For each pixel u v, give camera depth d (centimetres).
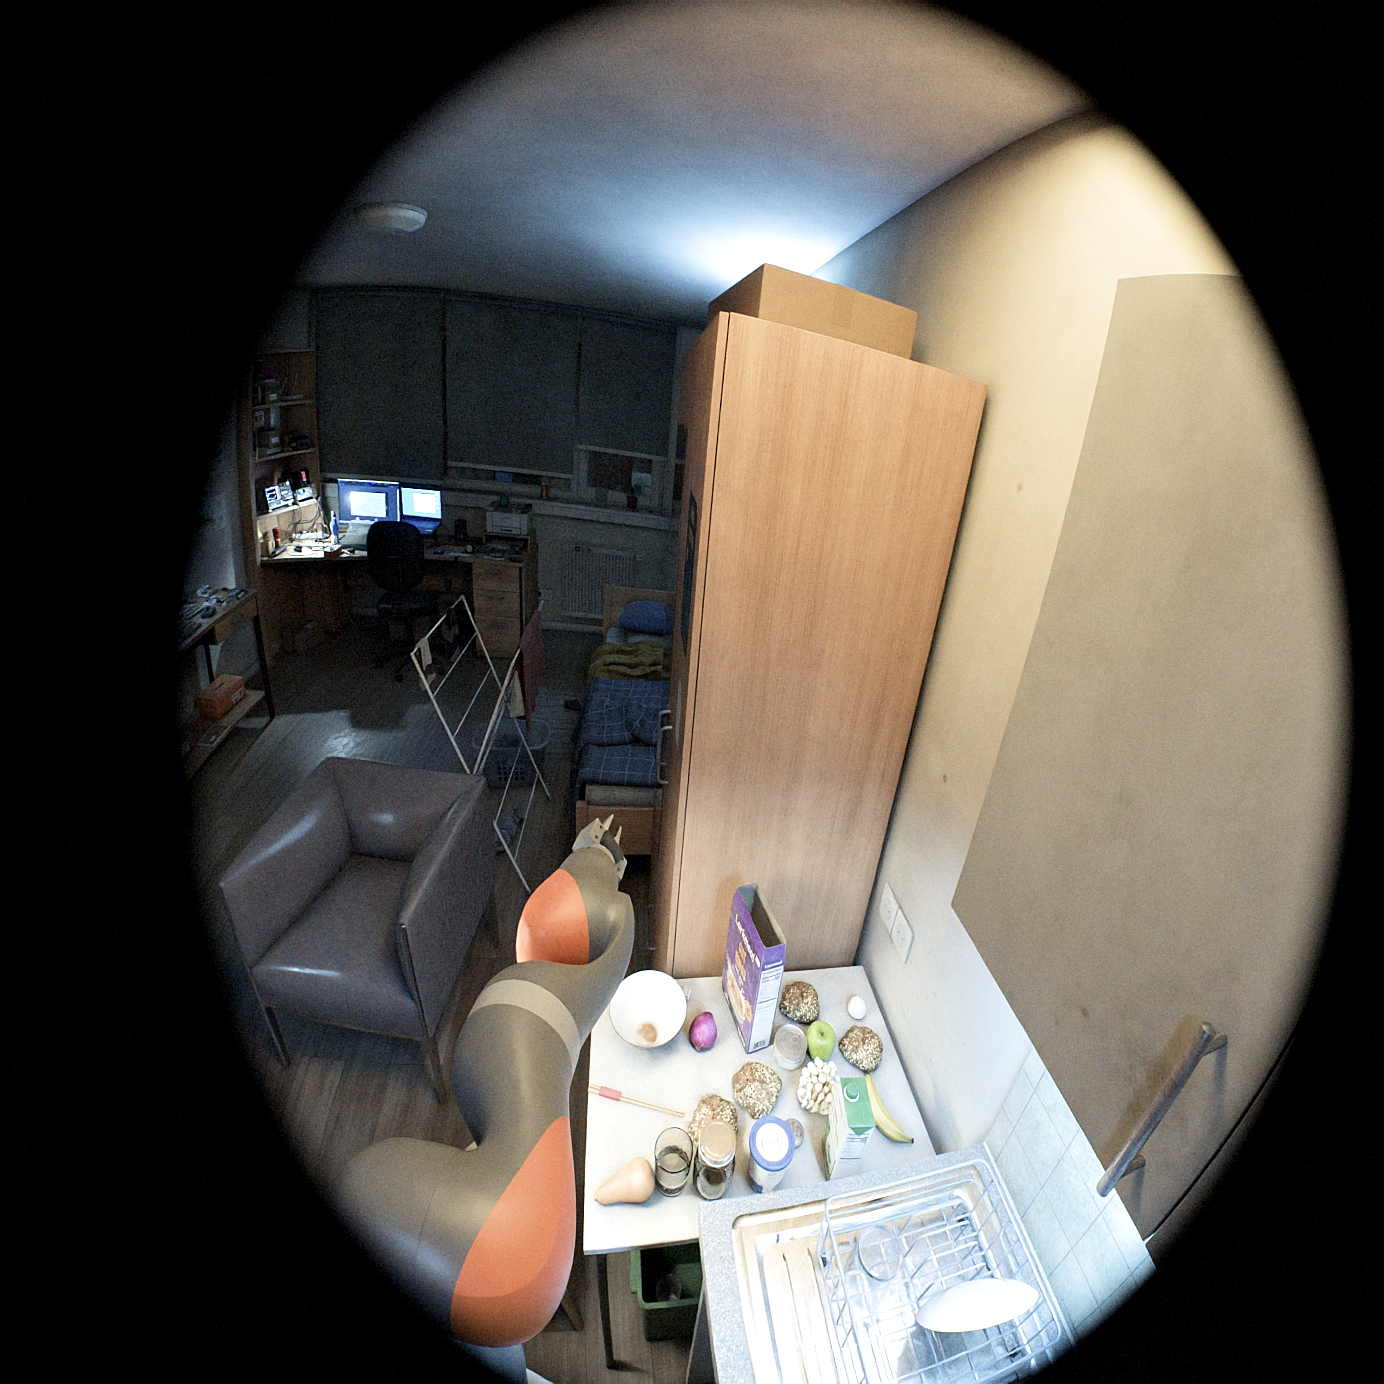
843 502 110.1
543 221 215.1
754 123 117.5
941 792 124.6
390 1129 157.4
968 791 114.6
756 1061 126.9
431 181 166.0
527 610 460.7
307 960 149.2
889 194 141.6
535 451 470.9
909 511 114.0
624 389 469.8
